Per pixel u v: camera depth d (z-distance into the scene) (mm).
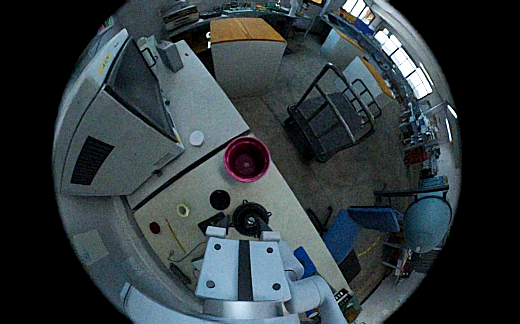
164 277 255
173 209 398
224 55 724
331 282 400
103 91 57
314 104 1154
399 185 1630
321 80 1676
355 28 1135
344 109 1232
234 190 450
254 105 1372
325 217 1233
